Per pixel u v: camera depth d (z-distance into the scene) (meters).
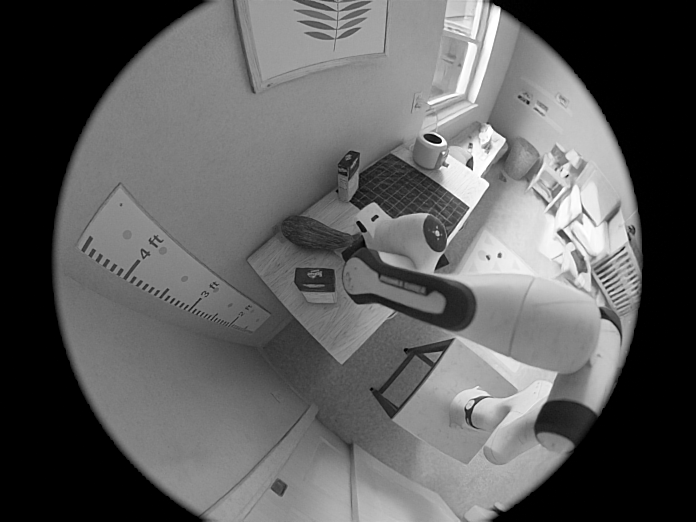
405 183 0.852
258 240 0.720
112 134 0.158
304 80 0.405
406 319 1.507
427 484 0.923
